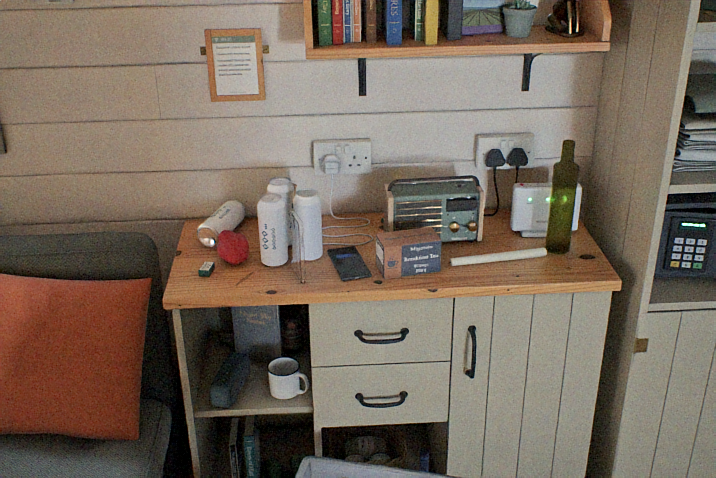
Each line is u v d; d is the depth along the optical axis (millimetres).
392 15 1893
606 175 2143
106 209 2243
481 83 2147
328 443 2341
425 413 2108
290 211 2075
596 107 2197
